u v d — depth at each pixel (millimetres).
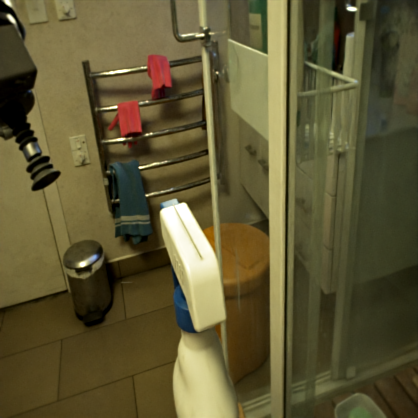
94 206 1944
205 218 2153
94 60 1714
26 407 1521
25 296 2005
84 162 1846
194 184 1917
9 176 1781
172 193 1896
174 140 1947
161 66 1652
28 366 1684
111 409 1480
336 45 1786
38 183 313
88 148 1837
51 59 1664
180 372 324
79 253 1788
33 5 1569
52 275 2009
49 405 1519
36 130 1732
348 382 1317
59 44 1653
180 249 271
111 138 1749
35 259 1953
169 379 1565
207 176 2069
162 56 1674
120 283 2081
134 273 2130
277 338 559
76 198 1903
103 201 1948
